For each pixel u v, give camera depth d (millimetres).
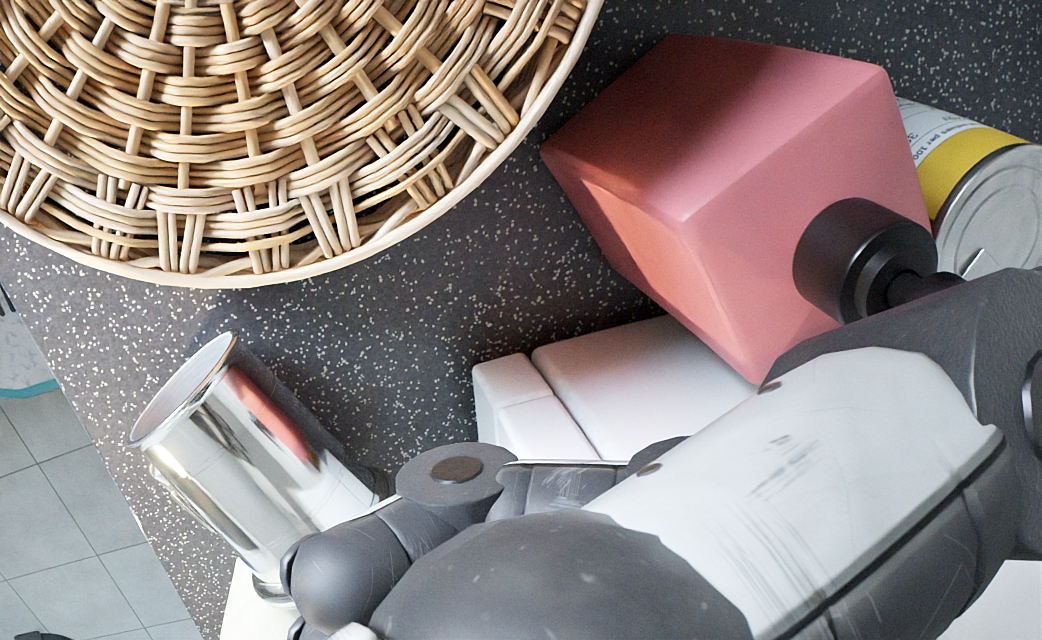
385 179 154
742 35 162
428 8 121
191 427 272
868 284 109
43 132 159
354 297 287
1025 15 99
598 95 195
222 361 261
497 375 273
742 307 150
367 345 305
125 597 1822
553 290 265
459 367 305
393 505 94
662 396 217
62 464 1477
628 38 178
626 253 209
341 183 158
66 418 1376
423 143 144
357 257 170
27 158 161
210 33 134
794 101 113
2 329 964
